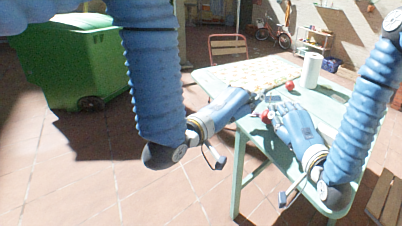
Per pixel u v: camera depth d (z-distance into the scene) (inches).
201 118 16.53
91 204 33.99
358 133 13.19
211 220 35.14
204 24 218.93
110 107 58.64
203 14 217.04
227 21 236.36
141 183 39.03
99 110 55.63
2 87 58.04
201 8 202.63
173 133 13.04
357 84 14.45
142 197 36.60
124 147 46.25
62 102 53.41
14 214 30.74
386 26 12.80
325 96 40.00
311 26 144.90
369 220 40.66
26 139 43.43
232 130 59.17
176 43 12.73
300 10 166.70
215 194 39.73
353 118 13.63
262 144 23.46
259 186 43.26
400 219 27.12
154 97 11.84
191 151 48.83
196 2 205.95
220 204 38.06
